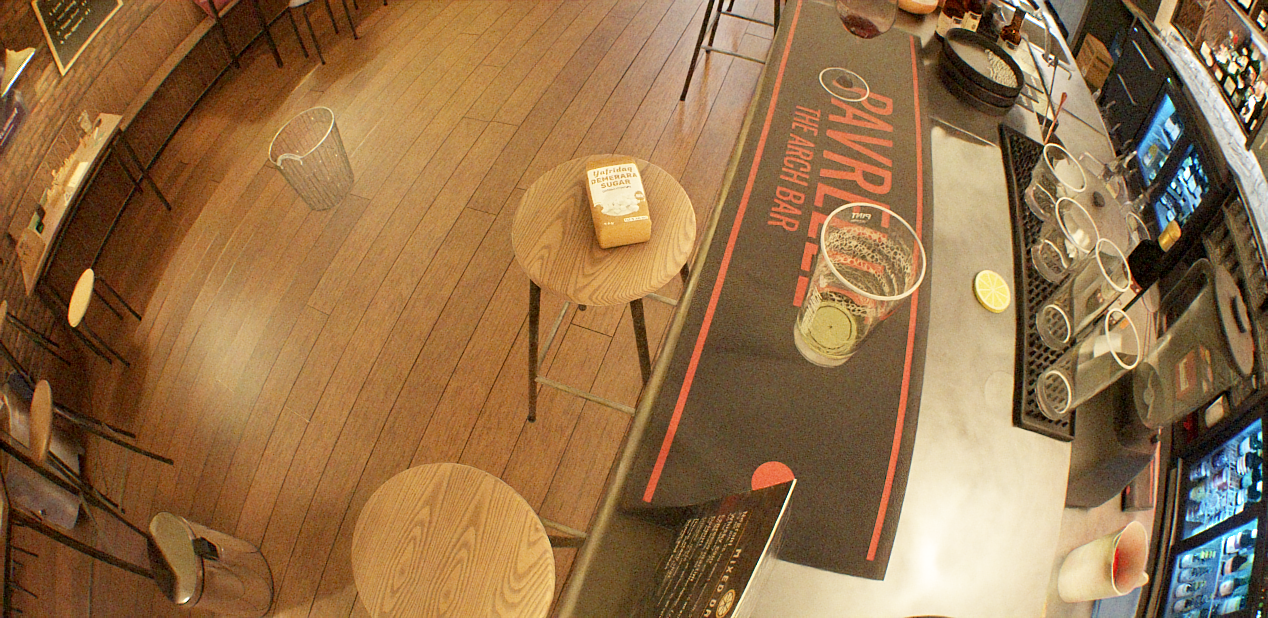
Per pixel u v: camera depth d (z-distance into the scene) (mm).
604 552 448
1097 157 972
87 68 1420
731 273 573
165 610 1111
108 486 1315
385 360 1670
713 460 483
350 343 1697
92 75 1507
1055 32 1315
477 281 1806
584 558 448
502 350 1689
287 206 1997
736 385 516
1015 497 452
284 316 1745
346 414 1579
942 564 427
